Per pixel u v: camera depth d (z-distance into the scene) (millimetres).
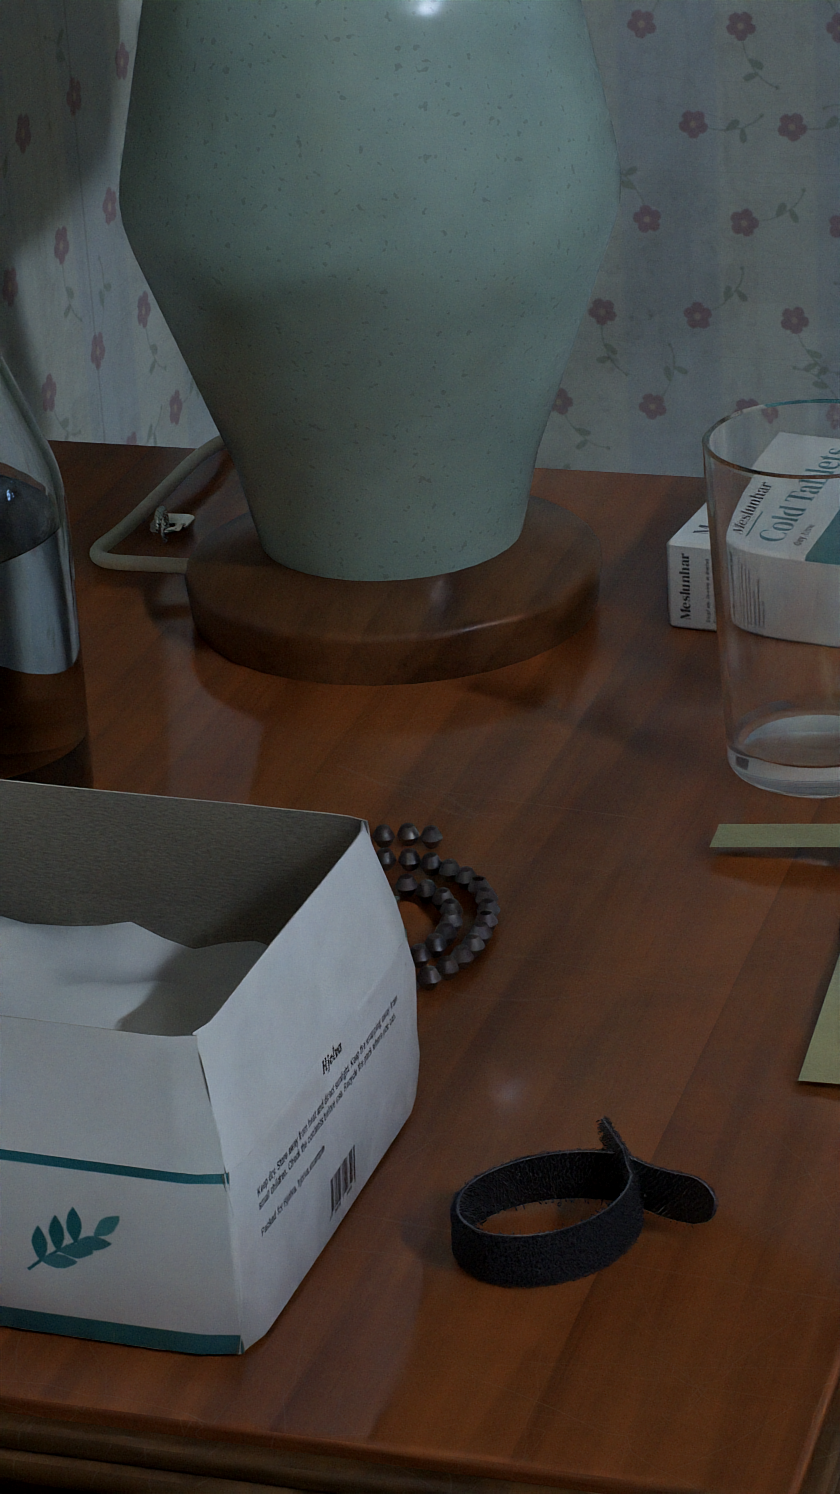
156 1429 783
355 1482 767
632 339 1954
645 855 1003
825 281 1910
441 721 1087
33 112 1390
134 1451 781
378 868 861
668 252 1929
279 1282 808
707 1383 781
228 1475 776
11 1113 791
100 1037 777
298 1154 811
